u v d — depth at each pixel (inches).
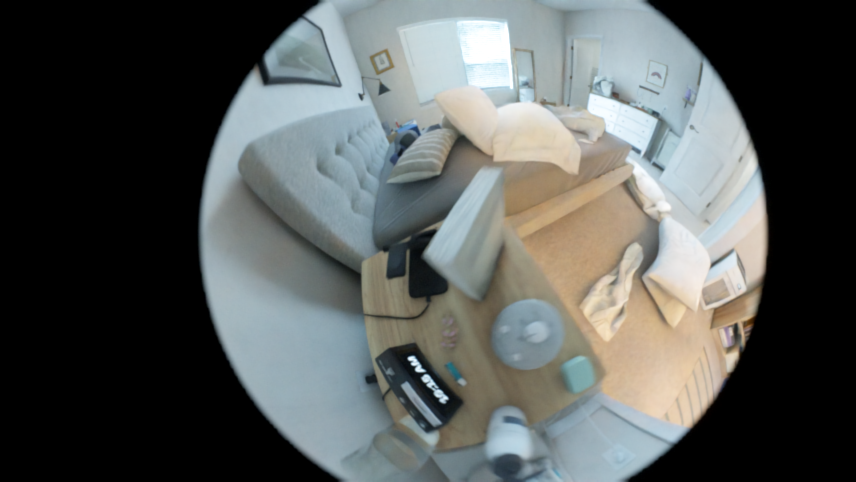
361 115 26.88
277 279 5.35
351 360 9.49
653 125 37.91
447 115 20.92
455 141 35.53
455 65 57.81
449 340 8.71
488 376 7.31
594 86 55.43
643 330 18.06
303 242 10.16
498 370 7.50
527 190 26.08
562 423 11.32
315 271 10.89
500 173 6.87
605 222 36.04
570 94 90.92
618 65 35.21
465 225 5.21
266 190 4.04
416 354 7.80
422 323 9.89
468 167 26.02
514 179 23.21
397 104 63.09
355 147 22.95
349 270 17.51
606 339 19.87
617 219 35.91
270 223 5.61
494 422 4.25
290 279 6.96
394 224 20.39
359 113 25.46
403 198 23.66
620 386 12.90
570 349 7.47
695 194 25.06
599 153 27.13
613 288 23.84
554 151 25.29
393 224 20.40
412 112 71.71
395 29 24.04
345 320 12.30
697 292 9.03
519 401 5.93
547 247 34.71
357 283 18.14
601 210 38.66
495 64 64.00
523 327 7.34
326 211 11.53
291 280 7.05
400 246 8.36
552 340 6.61
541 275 10.99
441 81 64.02
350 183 18.27
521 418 4.44
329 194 12.59
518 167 24.10
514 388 6.58
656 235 29.87
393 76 48.13
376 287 11.96
